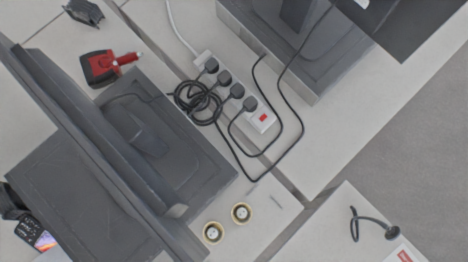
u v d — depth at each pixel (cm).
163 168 99.0
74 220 96.6
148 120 102.0
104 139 64.5
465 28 122.0
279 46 109.1
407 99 115.9
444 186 183.9
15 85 114.7
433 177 184.9
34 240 102.6
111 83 114.9
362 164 185.8
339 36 109.0
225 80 109.6
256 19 111.1
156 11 121.5
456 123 191.6
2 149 110.0
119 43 118.6
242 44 119.3
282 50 108.8
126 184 60.2
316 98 106.5
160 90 105.4
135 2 122.2
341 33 109.2
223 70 110.3
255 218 106.6
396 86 116.9
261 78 116.7
